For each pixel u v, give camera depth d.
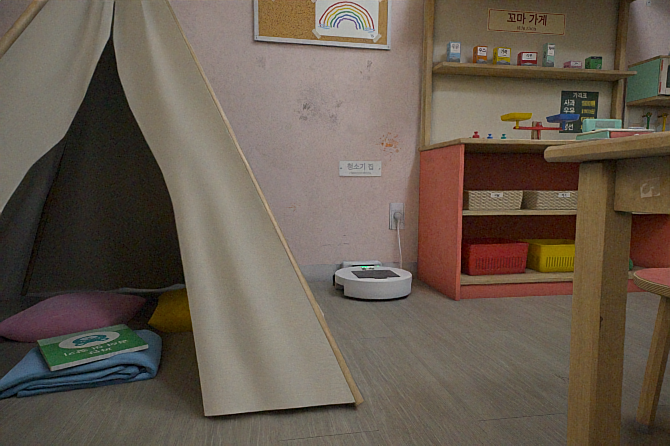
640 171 0.547
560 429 0.804
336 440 0.759
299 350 0.882
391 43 1.966
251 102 1.874
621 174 0.574
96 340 1.056
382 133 1.994
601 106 2.154
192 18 1.803
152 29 1.094
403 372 1.033
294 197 1.944
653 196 0.530
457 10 1.977
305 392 0.851
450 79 1.999
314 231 1.974
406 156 2.025
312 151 1.941
